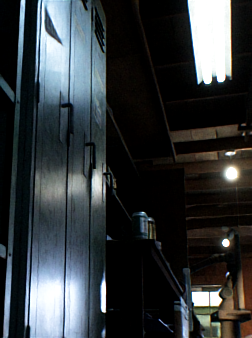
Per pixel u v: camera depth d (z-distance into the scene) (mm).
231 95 4691
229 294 5137
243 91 4641
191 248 10522
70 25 1896
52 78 1643
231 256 5247
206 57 3252
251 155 6228
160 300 3439
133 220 2302
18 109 1357
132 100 3746
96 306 2009
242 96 4983
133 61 3292
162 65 4301
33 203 1416
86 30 2120
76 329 1733
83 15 2086
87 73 2093
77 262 1792
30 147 1435
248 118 4430
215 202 7472
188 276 4054
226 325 5057
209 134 5762
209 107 5205
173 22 4011
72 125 1680
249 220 8420
